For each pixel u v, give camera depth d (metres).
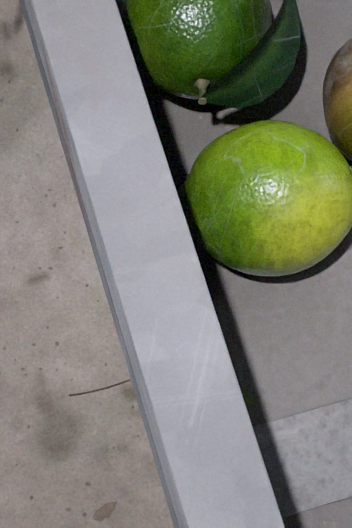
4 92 1.288
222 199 0.434
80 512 1.154
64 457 1.170
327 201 0.432
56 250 1.234
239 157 0.435
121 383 1.189
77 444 1.174
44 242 1.237
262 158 0.432
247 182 0.430
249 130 0.442
